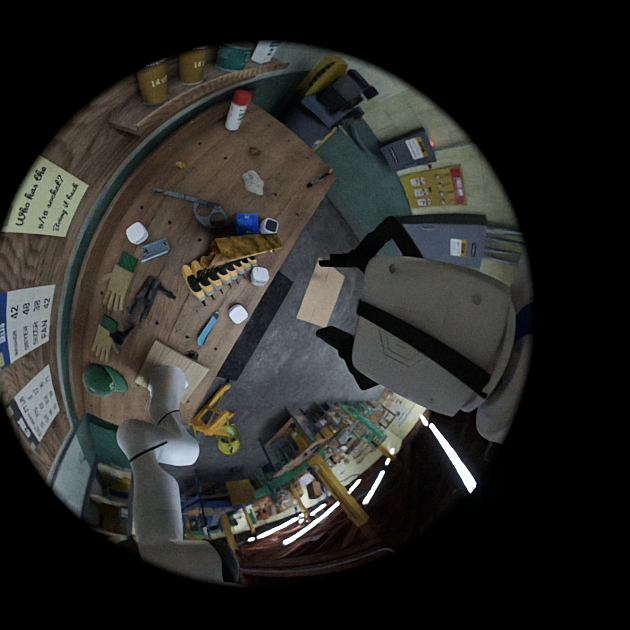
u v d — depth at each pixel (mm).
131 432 210
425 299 52
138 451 184
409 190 704
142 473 146
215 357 638
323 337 162
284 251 619
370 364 94
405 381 65
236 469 2804
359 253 101
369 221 1478
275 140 420
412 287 59
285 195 538
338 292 2073
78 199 124
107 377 411
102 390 371
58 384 208
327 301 2027
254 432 2373
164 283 473
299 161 497
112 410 476
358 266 105
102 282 362
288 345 1975
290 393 2344
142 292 422
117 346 444
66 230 137
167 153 283
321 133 501
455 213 463
